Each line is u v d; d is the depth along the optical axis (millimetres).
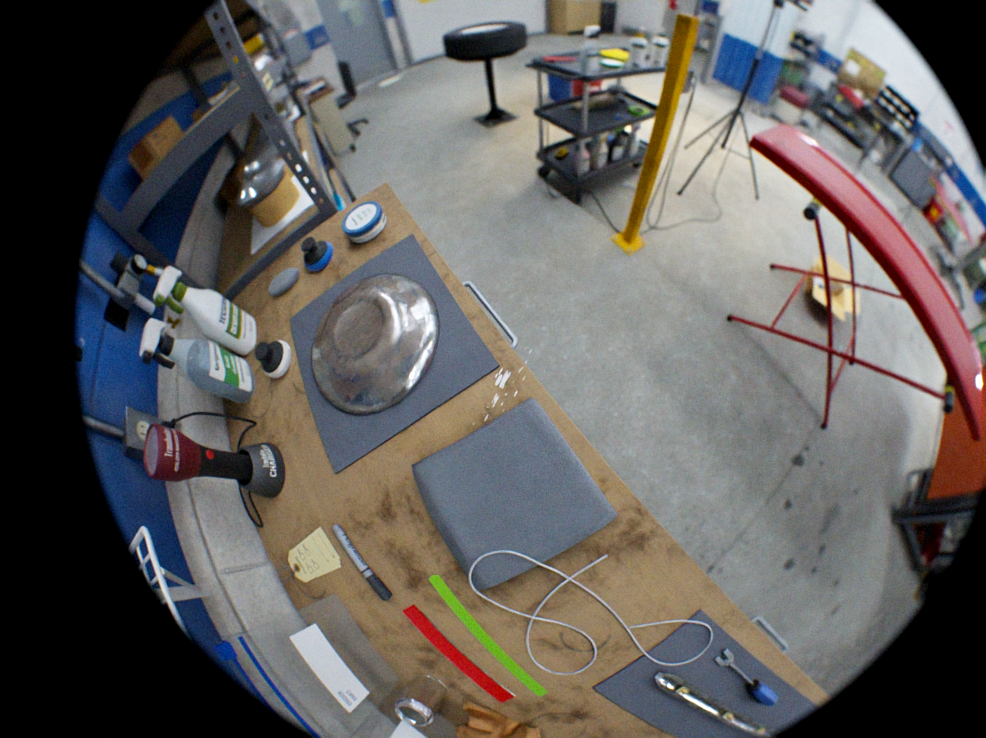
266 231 569
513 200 1837
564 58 1181
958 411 638
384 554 314
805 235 1754
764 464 1123
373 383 394
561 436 373
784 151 756
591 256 1628
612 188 1881
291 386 419
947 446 625
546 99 2563
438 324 454
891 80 1501
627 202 1820
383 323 415
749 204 1863
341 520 330
